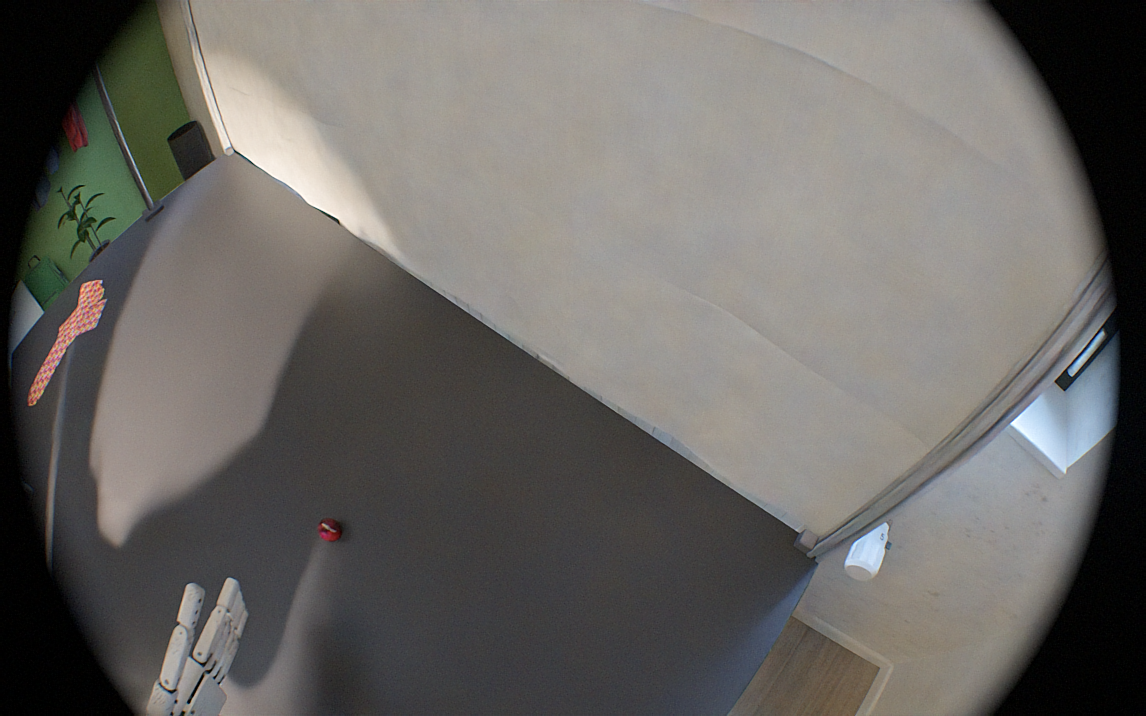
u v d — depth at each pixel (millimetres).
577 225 418
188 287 696
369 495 505
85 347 615
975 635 639
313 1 415
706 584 455
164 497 475
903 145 199
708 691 388
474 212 509
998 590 540
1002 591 533
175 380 582
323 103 549
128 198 1947
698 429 510
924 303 247
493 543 481
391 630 420
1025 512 438
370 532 480
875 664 975
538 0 281
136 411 546
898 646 867
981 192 178
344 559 460
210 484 494
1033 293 184
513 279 544
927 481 296
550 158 386
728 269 351
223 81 768
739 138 272
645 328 455
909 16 148
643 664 408
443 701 381
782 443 424
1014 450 418
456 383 592
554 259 473
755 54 225
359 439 544
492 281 578
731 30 222
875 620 867
